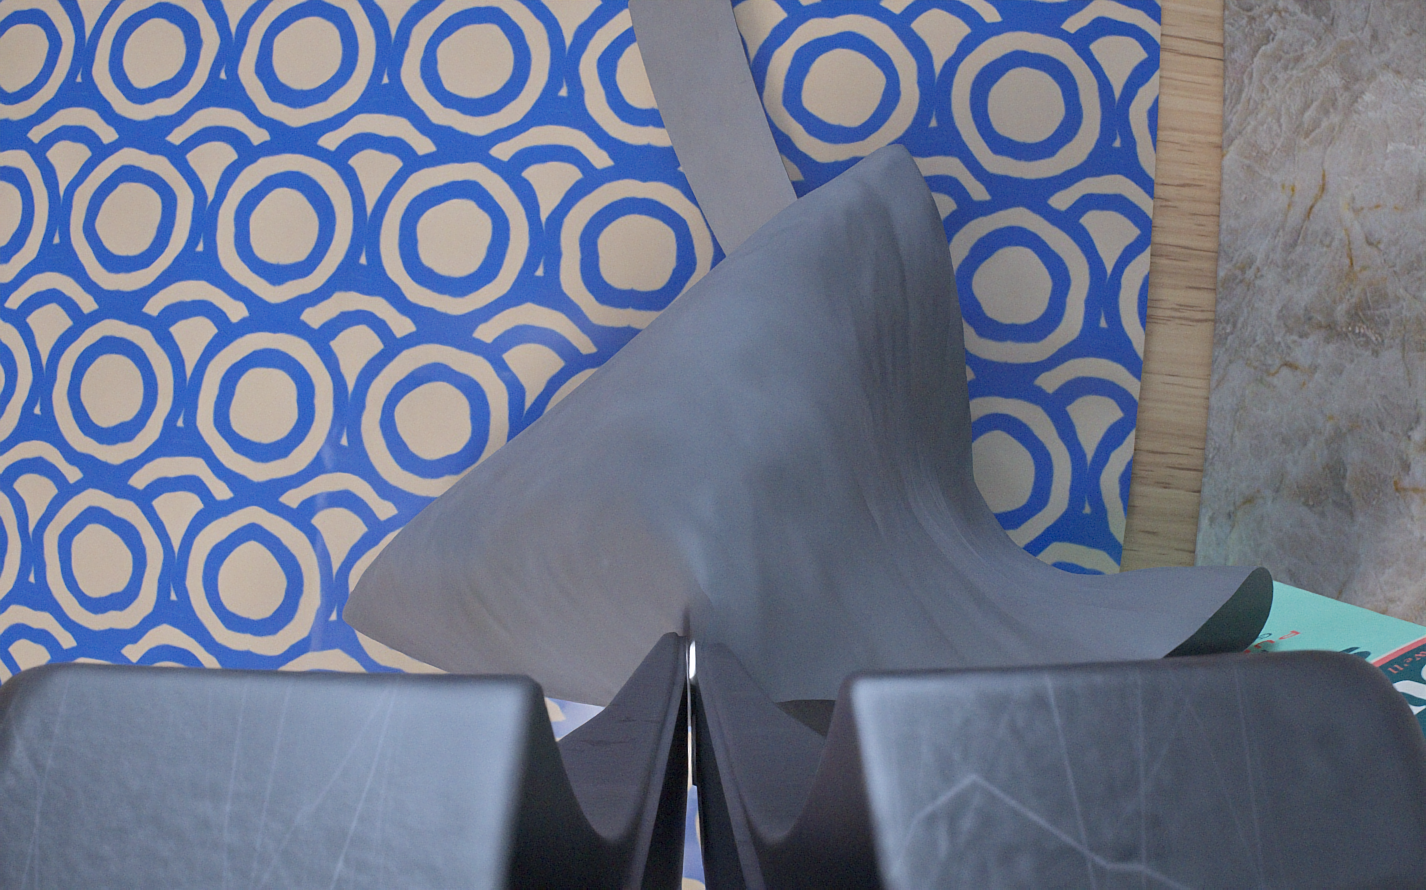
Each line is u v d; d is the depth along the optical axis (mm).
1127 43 342
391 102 352
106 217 356
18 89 359
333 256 353
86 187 357
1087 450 342
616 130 349
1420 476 336
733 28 338
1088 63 343
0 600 359
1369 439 337
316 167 353
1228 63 339
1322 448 338
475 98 351
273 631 354
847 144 346
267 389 354
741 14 348
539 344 350
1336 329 338
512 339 350
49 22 358
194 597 356
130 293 356
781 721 106
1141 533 343
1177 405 342
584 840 51
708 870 125
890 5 345
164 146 356
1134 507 343
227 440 354
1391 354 337
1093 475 342
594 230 349
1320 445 338
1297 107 338
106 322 357
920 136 345
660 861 91
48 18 358
